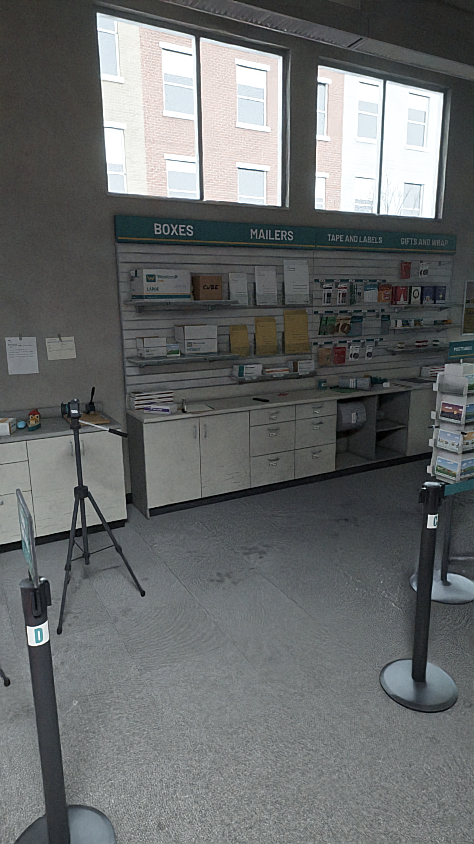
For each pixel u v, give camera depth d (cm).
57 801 166.6
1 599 325.7
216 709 236.0
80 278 418.3
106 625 297.9
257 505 467.4
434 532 227.9
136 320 445.1
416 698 236.8
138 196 425.0
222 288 475.3
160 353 436.2
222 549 386.1
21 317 403.7
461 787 197.6
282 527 421.8
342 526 422.1
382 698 241.2
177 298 427.2
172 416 427.5
